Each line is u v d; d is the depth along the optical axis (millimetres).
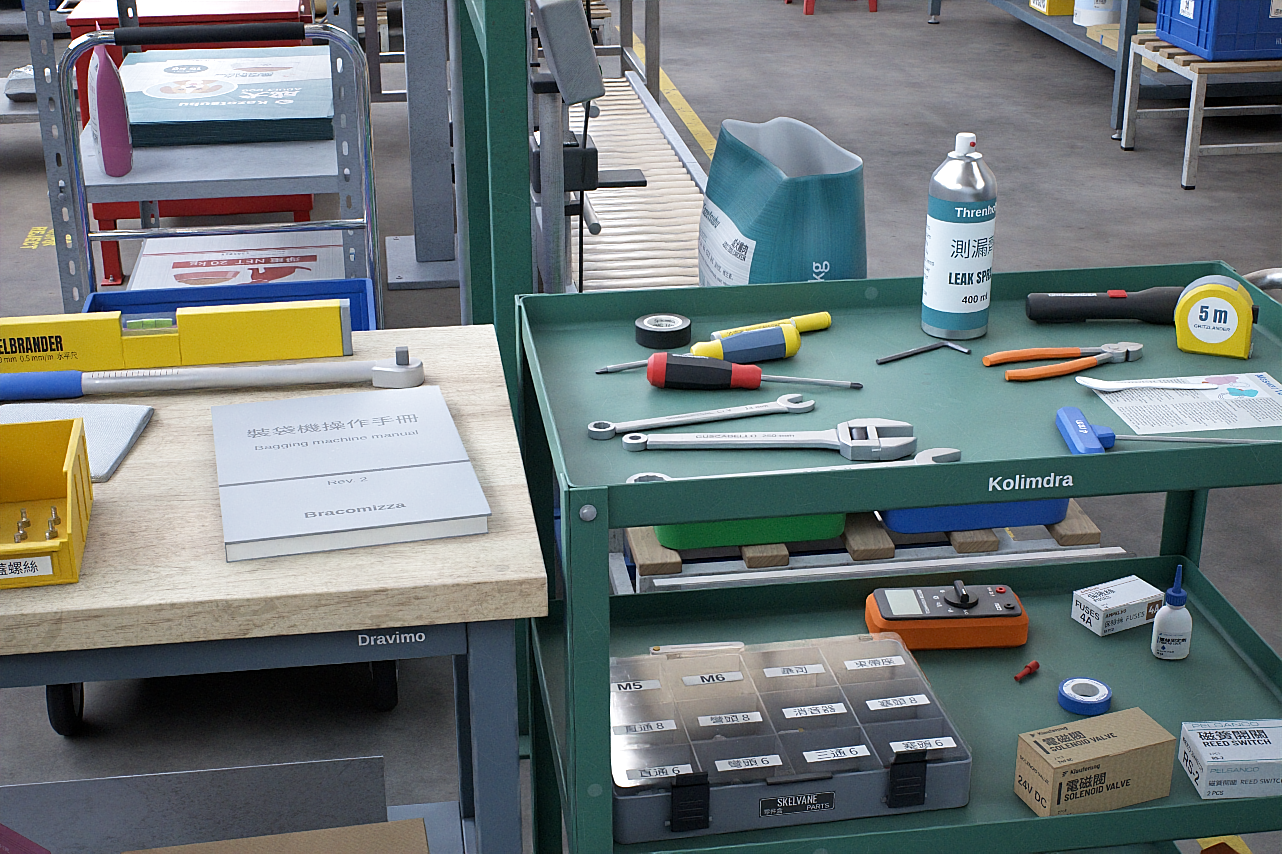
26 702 2771
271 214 5212
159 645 1447
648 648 1963
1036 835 1616
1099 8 6830
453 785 2563
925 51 7334
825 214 2931
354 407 1719
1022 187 5444
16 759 2627
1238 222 5101
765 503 1453
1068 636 1983
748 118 6274
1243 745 1709
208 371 1795
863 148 5884
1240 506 3394
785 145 3290
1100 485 1491
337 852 1814
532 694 1998
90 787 2027
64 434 1547
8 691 2801
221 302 3187
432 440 1645
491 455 1659
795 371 1755
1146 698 1864
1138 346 1783
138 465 1642
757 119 6260
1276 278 1935
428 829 2124
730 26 7848
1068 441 1574
